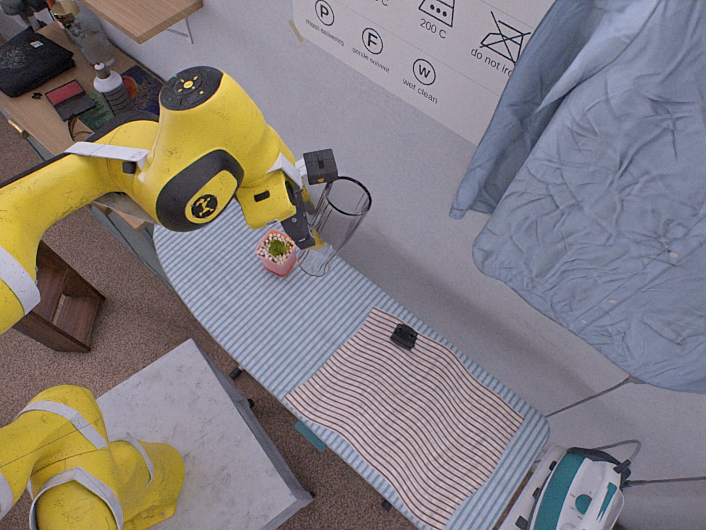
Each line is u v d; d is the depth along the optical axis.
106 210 1.391
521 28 0.596
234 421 1.041
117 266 2.104
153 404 1.050
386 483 0.941
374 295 1.131
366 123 0.964
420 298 1.383
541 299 0.795
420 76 0.771
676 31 0.390
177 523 0.944
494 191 0.794
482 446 0.980
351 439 0.976
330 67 0.915
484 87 0.701
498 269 0.805
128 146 0.514
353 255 1.496
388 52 0.781
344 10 0.781
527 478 1.766
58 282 1.708
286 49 0.970
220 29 1.086
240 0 0.956
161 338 1.960
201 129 0.476
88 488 0.621
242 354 1.051
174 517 0.948
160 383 1.072
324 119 1.059
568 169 0.568
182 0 1.039
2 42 2.757
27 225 0.469
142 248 1.659
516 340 1.173
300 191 0.704
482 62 0.672
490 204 0.824
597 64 0.467
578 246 0.657
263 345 1.063
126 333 1.963
